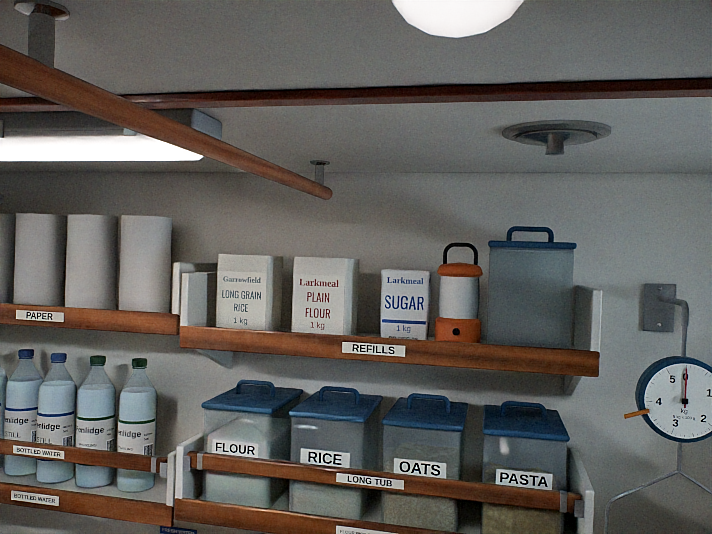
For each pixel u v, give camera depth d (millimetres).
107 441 1489
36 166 1574
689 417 1124
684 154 1111
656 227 1341
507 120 895
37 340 1683
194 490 1348
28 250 1483
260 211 1540
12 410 1531
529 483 1178
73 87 555
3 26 584
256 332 1254
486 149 1128
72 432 1524
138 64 688
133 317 1349
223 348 1270
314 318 1308
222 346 1271
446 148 1132
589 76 675
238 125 993
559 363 1126
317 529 1228
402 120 918
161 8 528
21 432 1534
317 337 1226
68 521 1665
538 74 674
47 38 529
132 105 646
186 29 575
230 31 576
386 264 1471
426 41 585
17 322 1413
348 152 1210
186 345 1288
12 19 565
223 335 1270
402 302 1274
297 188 1190
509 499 1154
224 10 527
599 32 548
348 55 633
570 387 1305
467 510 1346
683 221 1329
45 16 527
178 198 1589
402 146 1127
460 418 1264
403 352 1187
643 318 1341
